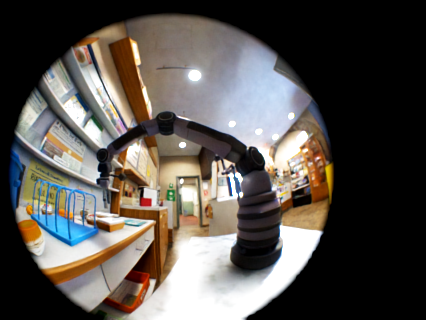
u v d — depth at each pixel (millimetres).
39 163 115
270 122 1562
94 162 579
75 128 309
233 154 253
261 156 211
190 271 163
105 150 279
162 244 825
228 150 253
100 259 104
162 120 294
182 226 3435
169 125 306
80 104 297
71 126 282
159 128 331
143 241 421
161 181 3750
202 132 272
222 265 158
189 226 3354
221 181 3609
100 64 243
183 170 3872
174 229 2992
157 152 3620
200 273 146
